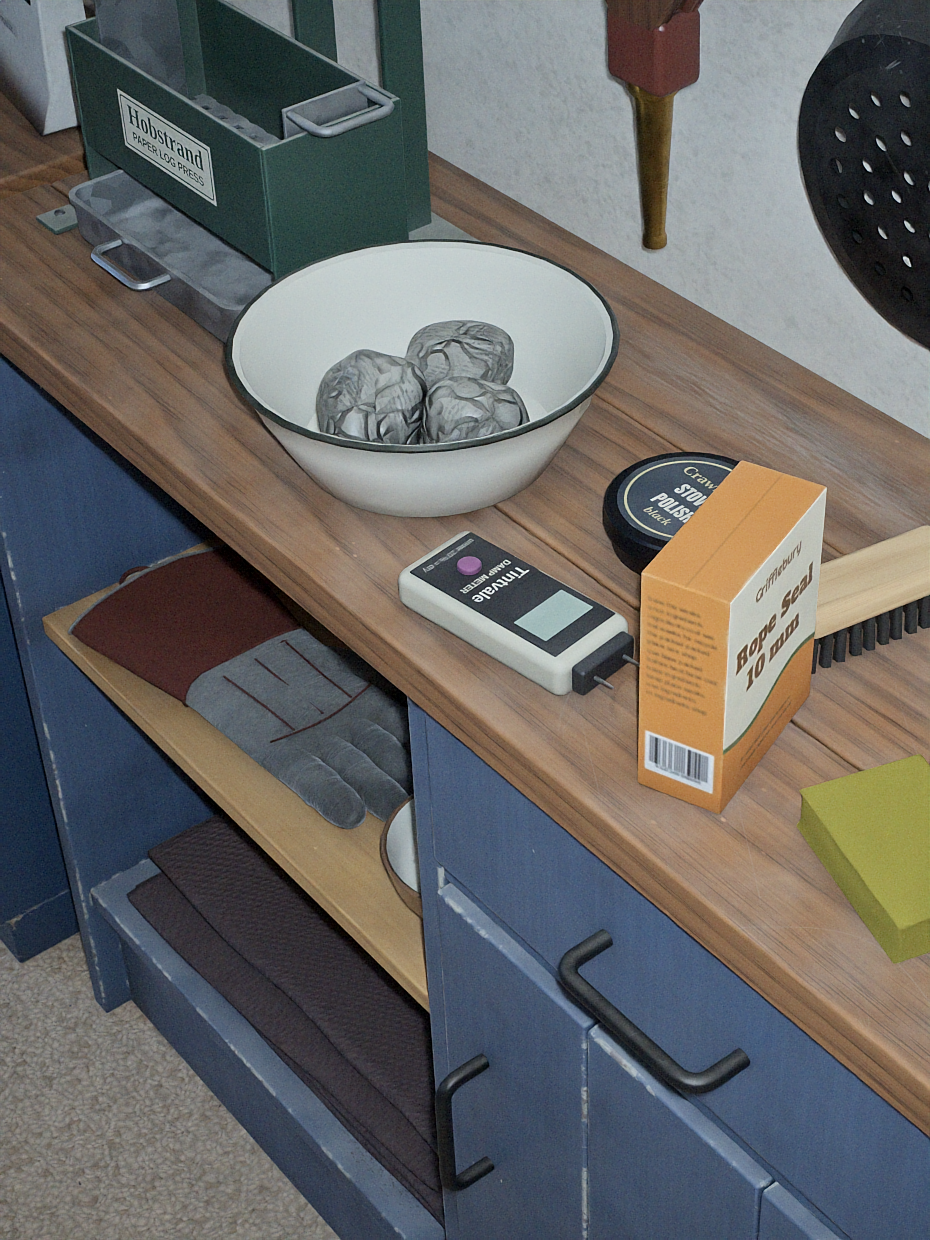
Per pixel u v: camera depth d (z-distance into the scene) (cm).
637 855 101.8
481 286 131.2
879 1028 92.5
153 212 150.2
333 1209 177.0
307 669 159.8
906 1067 91.0
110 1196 183.2
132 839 189.2
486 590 112.7
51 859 199.2
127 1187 183.8
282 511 122.9
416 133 142.3
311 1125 168.5
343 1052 168.1
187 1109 190.0
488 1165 135.6
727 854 100.8
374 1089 166.6
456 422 119.3
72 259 145.9
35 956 204.5
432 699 112.5
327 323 130.4
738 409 129.2
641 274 141.7
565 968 108.1
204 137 132.2
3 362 156.0
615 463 125.4
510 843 114.5
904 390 126.6
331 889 146.3
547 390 129.0
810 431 127.2
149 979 192.0
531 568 114.0
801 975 95.0
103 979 195.9
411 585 114.0
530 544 119.7
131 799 186.7
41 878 199.6
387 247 130.9
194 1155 186.1
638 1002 110.4
